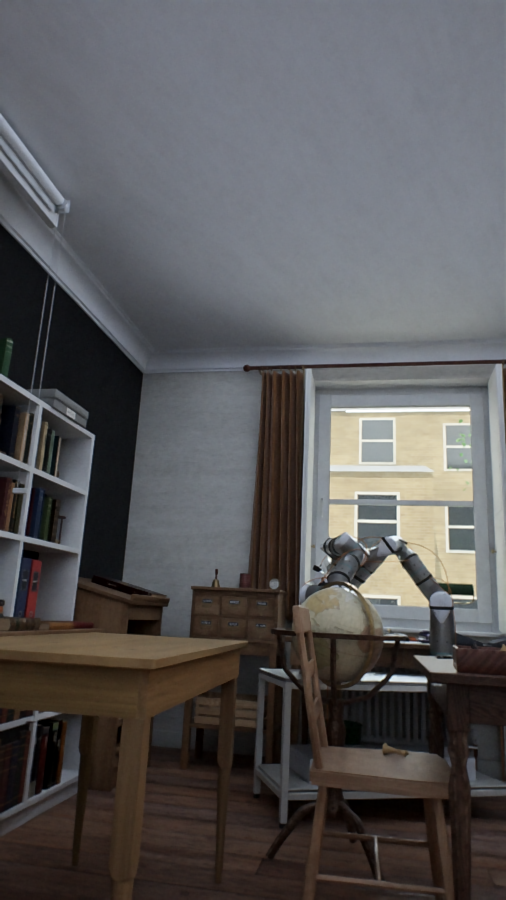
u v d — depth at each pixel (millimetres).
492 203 2857
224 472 4450
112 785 3052
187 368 4682
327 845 2438
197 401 4630
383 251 3272
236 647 2072
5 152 2531
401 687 2865
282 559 4128
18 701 1311
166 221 3112
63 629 2786
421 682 2893
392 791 1675
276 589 3907
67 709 1291
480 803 3121
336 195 2857
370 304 3828
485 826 2767
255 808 2857
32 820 2550
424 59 2144
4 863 2117
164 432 4616
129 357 4479
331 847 2419
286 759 2665
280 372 4566
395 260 3348
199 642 2014
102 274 3639
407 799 3125
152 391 4720
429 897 2023
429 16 1992
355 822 2190
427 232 3094
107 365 4144
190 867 2162
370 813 2869
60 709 1293
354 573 3200
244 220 3073
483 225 3018
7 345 2755
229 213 3025
